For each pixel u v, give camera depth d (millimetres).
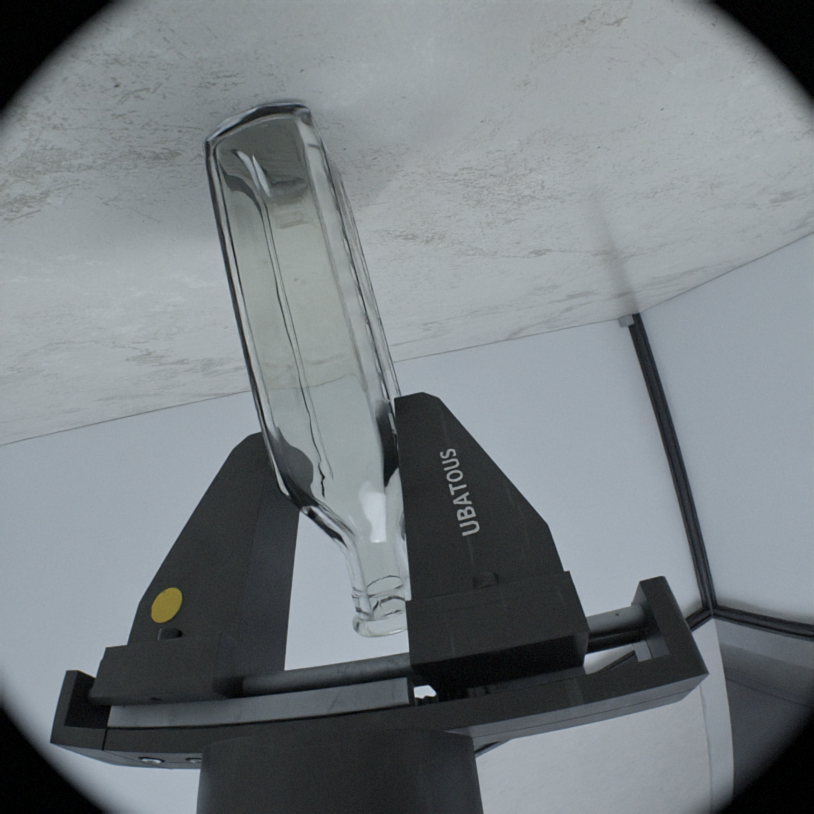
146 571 511
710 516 735
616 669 76
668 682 72
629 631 87
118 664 93
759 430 624
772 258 550
